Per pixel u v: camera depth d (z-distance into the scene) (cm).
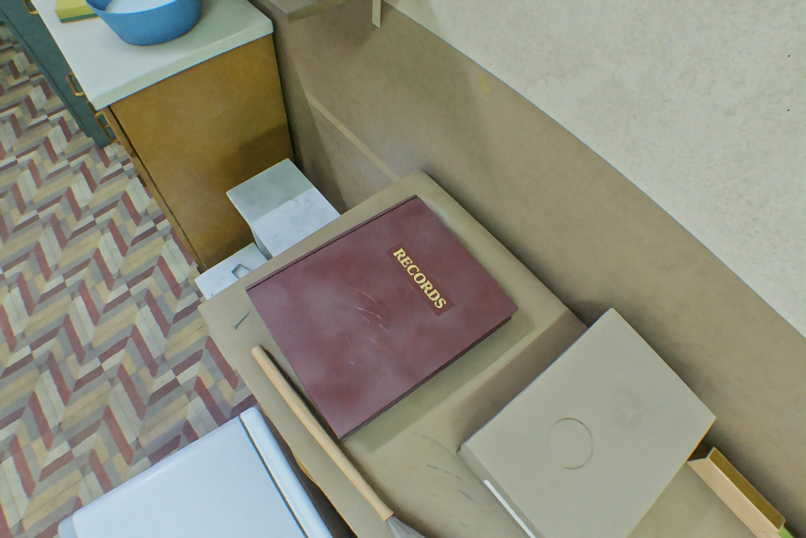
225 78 89.3
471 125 59.0
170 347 134.1
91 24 81.9
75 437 116.6
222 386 129.8
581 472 42.6
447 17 50.4
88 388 124.3
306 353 52.6
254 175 117.9
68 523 72.6
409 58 60.8
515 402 45.9
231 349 55.5
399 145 77.0
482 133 58.2
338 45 73.4
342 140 94.5
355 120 84.5
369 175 93.7
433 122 65.4
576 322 61.8
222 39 81.0
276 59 95.0
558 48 41.4
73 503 107.7
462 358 57.8
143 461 115.9
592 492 41.6
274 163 120.1
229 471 80.9
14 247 146.0
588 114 43.3
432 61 57.4
